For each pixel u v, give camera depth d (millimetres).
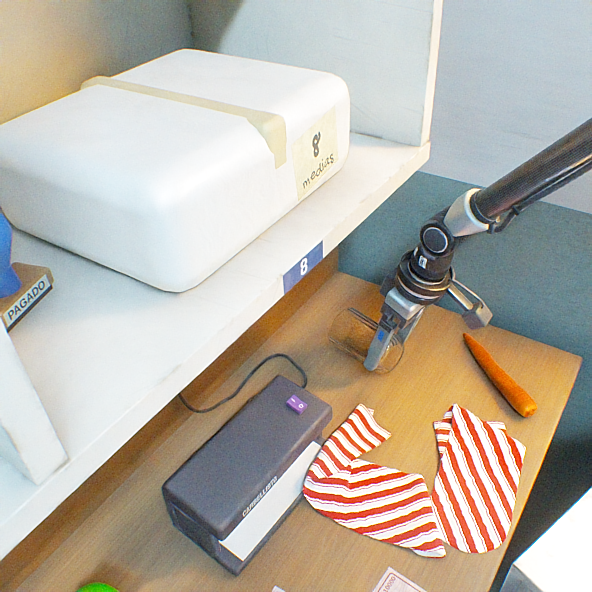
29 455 245
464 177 834
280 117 370
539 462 725
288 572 627
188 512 601
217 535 582
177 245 325
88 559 642
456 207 606
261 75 431
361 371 854
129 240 332
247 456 638
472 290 936
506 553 1280
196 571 630
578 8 635
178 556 644
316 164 424
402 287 702
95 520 680
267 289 363
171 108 384
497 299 919
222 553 631
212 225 341
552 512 1122
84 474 276
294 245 399
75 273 380
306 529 665
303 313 962
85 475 276
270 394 704
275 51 542
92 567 635
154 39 547
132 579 624
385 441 756
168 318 342
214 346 334
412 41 465
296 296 945
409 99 494
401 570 625
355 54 499
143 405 296
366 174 477
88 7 475
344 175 477
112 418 284
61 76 477
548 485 1087
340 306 973
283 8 512
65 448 271
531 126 742
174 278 338
